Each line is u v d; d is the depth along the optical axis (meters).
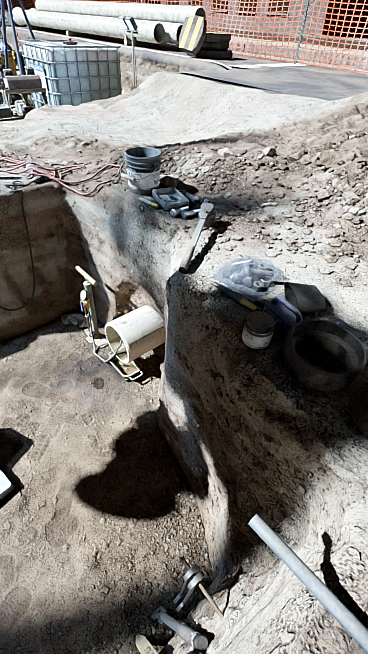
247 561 1.136
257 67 4.679
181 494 1.753
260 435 1.000
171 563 1.532
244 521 1.148
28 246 2.298
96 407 2.111
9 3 4.951
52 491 1.731
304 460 0.836
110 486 1.765
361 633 0.487
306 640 0.506
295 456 0.871
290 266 1.359
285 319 1.052
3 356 2.379
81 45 5.110
